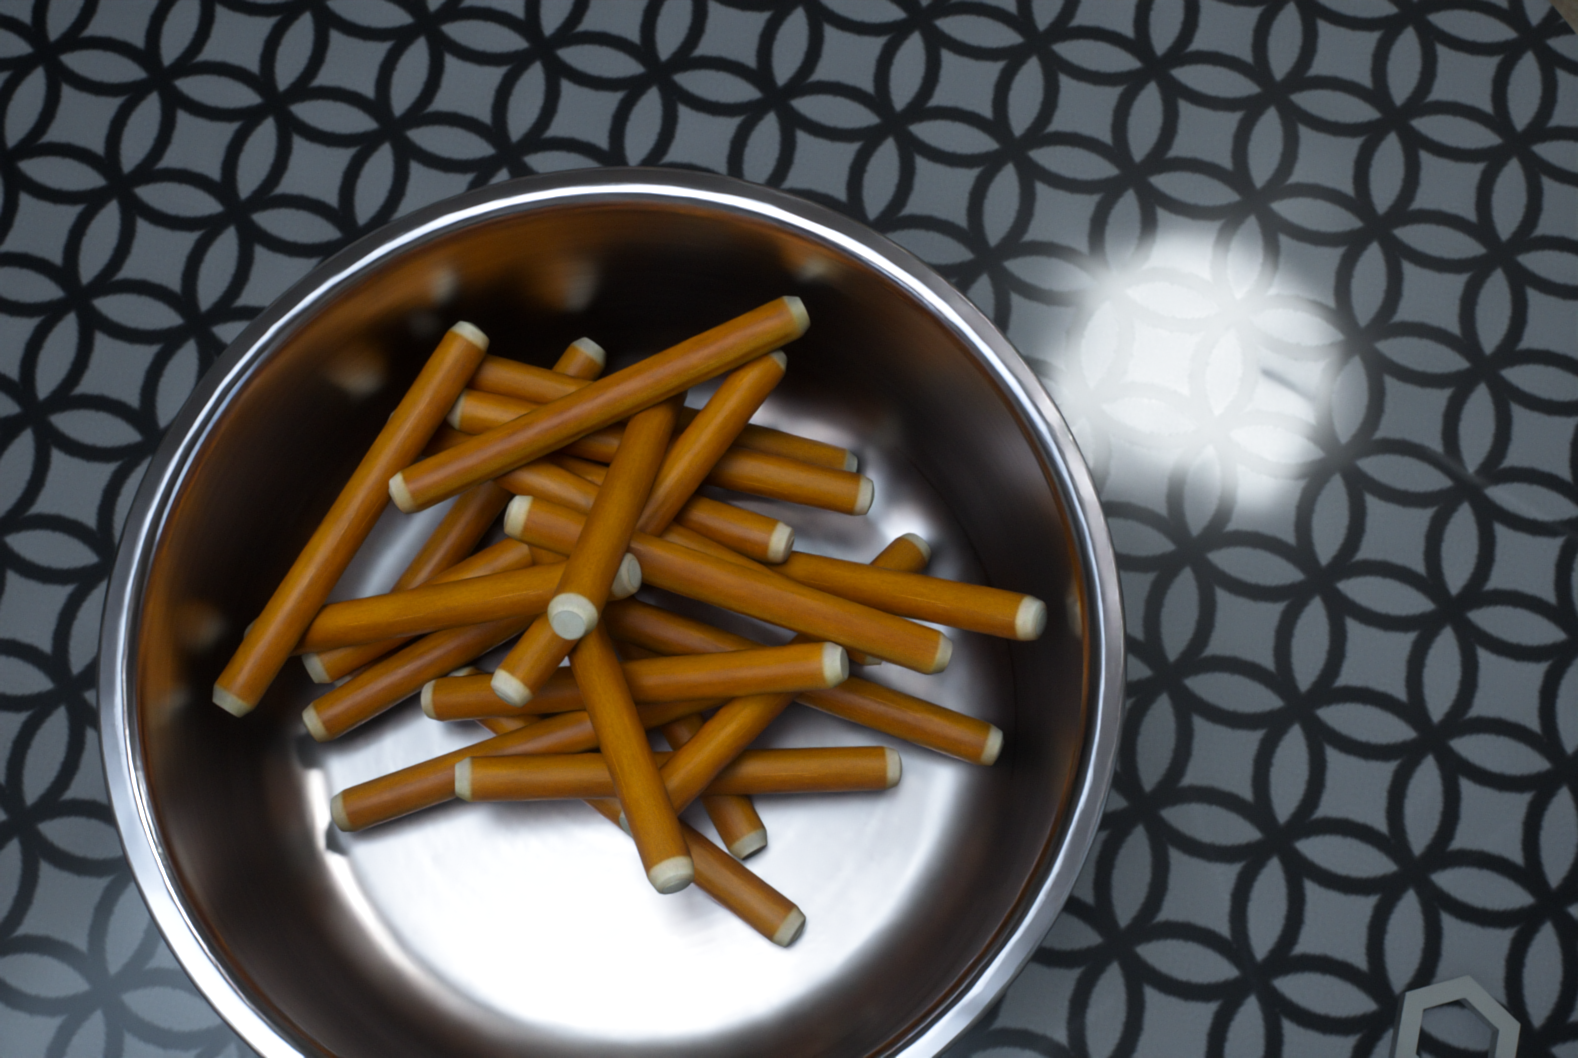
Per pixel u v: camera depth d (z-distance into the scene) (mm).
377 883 447
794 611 417
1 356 498
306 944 431
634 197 416
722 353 432
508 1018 438
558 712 459
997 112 519
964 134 517
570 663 424
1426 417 494
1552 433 492
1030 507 422
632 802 400
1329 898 458
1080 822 376
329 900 442
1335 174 514
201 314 502
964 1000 366
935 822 451
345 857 448
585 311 465
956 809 451
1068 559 398
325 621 430
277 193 512
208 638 428
